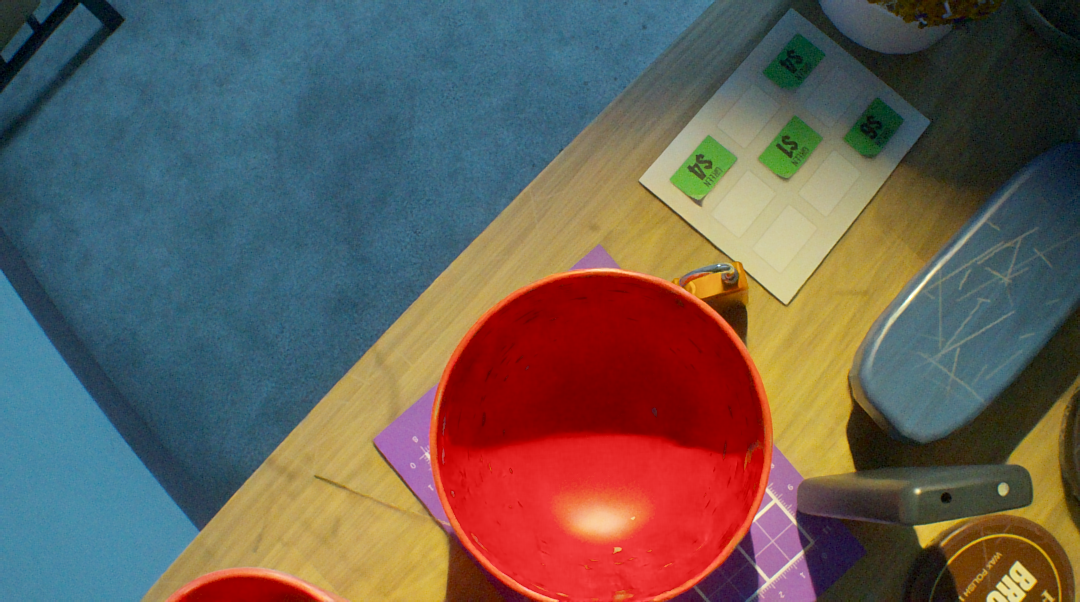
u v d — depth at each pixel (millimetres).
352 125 1399
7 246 1357
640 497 405
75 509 943
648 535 395
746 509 349
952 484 301
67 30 1439
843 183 447
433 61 1413
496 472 398
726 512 375
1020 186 403
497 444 401
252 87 1412
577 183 451
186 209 1382
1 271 1268
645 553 388
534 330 398
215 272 1366
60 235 1380
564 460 410
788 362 436
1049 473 425
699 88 457
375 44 1419
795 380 435
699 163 448
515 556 373
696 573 342
